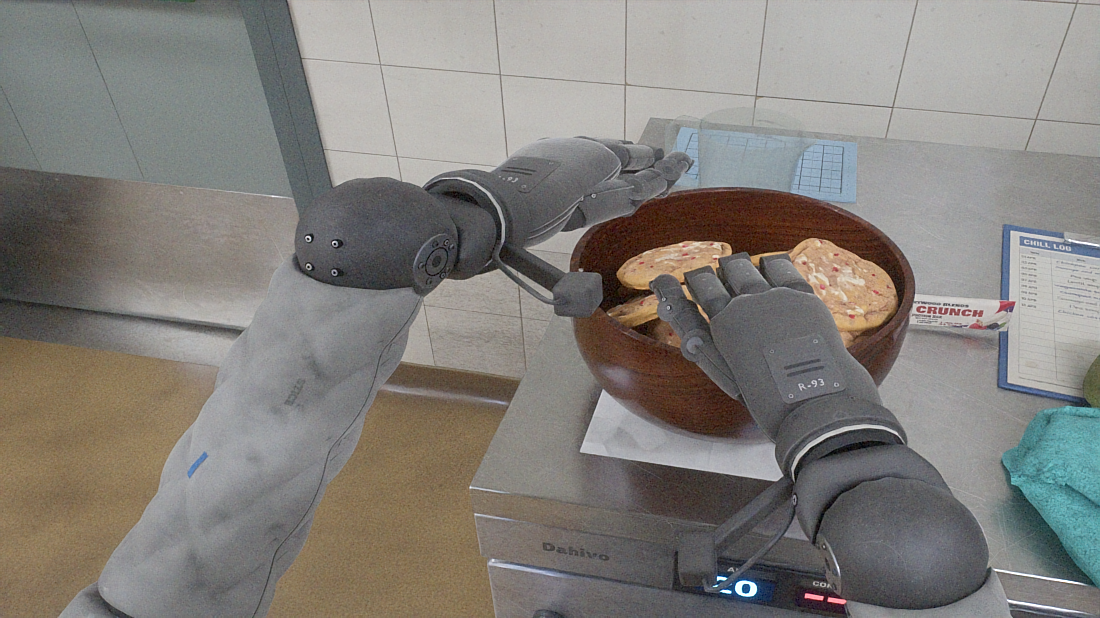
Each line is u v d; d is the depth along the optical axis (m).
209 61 1.699
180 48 1.693
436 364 1.973
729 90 1.410
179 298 2.162
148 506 0.389
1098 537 0.657
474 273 0.456
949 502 0.404
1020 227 1.075
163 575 0.373
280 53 1.522
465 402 2.002
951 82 1.331
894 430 0.459
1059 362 0.865
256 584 0.390
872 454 0.447
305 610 1.563
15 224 2.105
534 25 1.404
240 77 1.709
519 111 1.511
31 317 2.247
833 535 0.405
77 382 2.052
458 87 1.504
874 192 1.152
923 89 1.346
